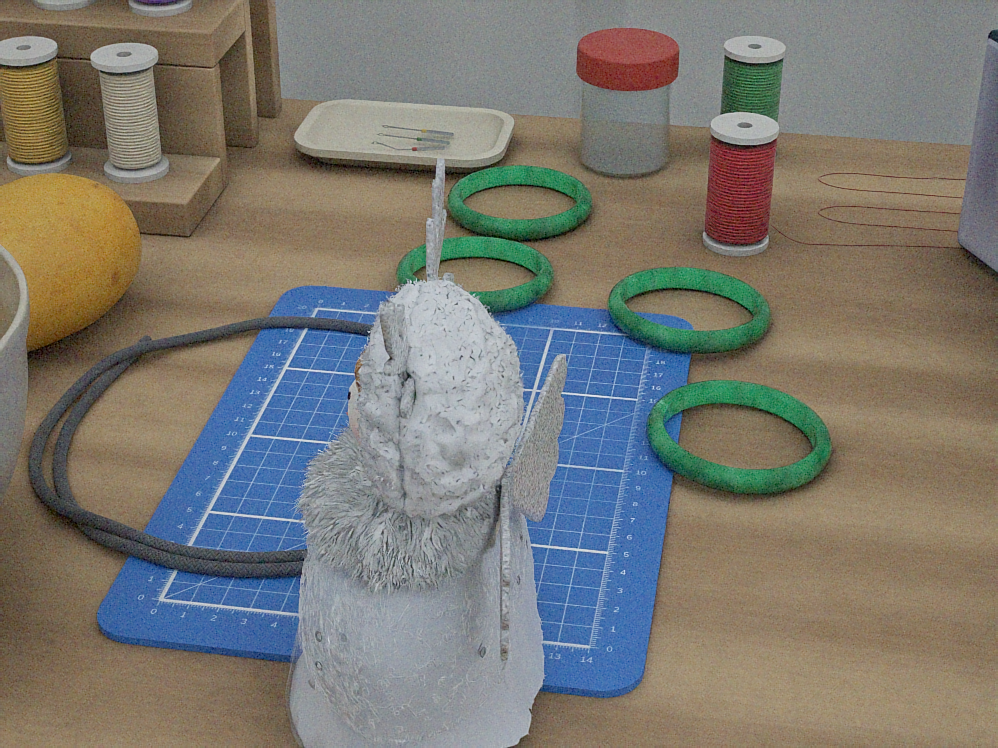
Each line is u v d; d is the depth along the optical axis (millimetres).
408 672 470
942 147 892
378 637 469
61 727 520
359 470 473
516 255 775
